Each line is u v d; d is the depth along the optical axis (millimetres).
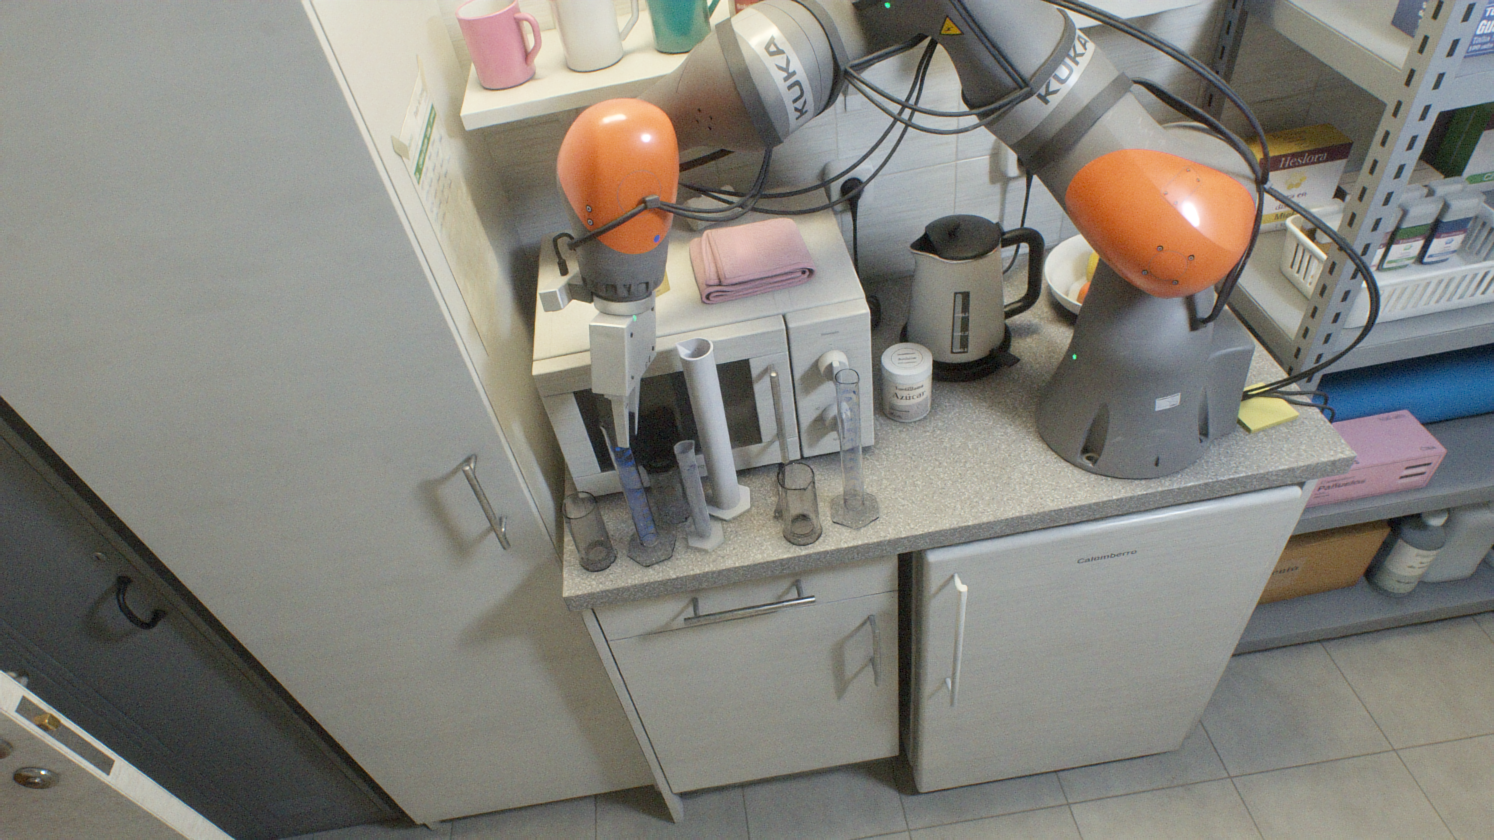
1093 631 1470
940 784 1833
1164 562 1351
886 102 1430
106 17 776
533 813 2004
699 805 1957
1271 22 1273
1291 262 1435
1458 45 1004
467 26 1115
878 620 1455
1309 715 1885
